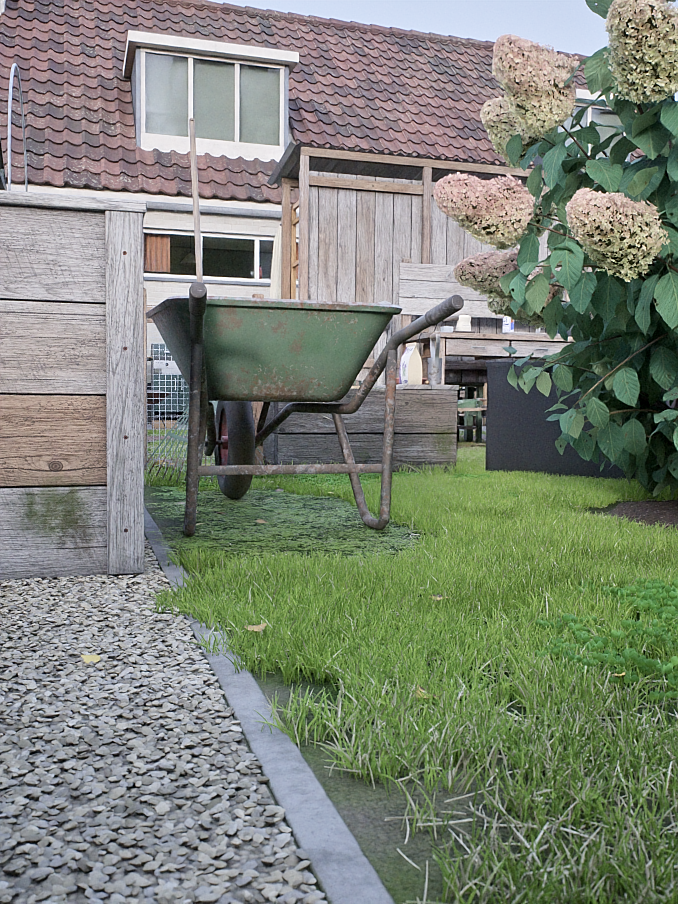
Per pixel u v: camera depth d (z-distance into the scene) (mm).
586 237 1802
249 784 775
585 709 936
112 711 957
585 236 1799
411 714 945
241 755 841
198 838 684
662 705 942
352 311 2199
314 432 3766
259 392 2263
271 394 2277
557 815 708
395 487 3132
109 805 736
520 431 3932
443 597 1420
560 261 2232
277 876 632
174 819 713
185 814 731
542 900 582
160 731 905
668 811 701
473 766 785
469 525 2241
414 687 985
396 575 1537
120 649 1210
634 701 981
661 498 3032
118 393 1663
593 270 2712
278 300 2123
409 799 725
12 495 1633
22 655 1161
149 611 1408
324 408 2512
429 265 6602
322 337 2219
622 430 2699
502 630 1258
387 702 932
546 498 2958
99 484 1679
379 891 614
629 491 3196
